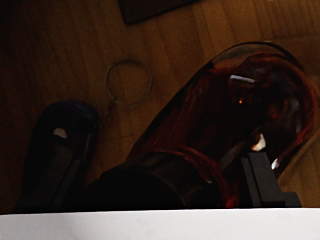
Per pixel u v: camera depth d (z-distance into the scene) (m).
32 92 0.402
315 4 0.361
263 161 0.179
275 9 0.366
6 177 0.412
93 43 0.390
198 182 0.172
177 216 0.110
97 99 0.393
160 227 0.106
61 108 0.382
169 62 0.382
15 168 0.410
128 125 0.391
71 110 0.381
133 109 0.389
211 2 0.373
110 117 0.390
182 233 0.104
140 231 0.104
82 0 0.389
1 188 0.413
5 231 0.103
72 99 0.397
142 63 0.382
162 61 0.383
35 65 0.399
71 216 0.110
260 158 0.182
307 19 0.363
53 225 0.106
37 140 0.389
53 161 0.175
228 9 0.371
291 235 0.105
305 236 0.105
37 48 0.398
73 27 0.392
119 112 0.391
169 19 0.379
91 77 0.393
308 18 0.363
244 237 0.103
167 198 0.159
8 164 0.410
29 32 0.398
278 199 0.152
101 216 0.110
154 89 0.385
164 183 0.160
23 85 0.402
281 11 0.365
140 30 0.383
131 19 0.380
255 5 0.368
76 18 0.391
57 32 0.394
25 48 0.400
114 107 0.392
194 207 0.161
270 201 0.151
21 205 0.166
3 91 0.406
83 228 0.105
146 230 0.104
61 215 0.110
